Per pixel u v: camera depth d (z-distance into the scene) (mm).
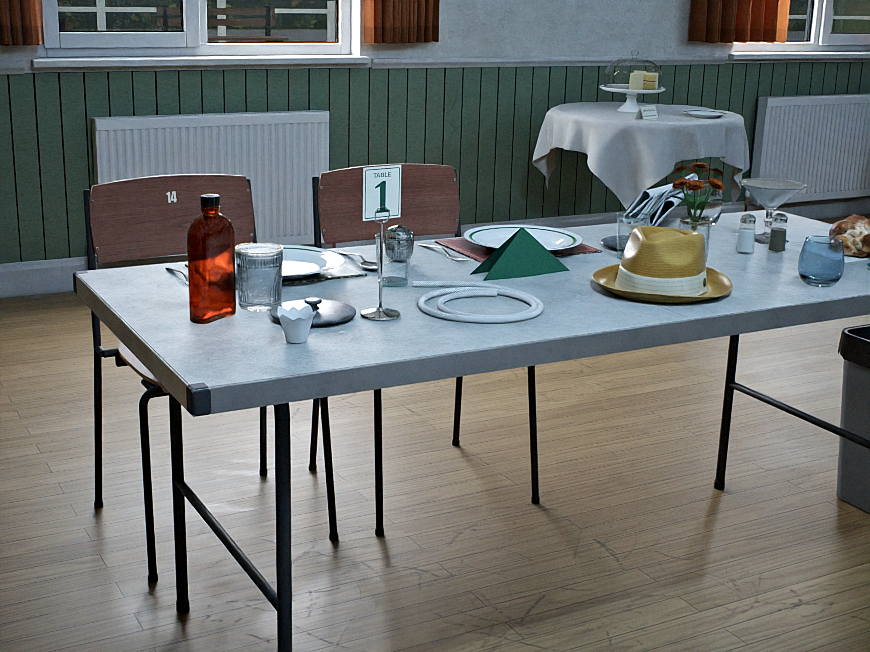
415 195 3237
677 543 2928
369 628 2511
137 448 3412
